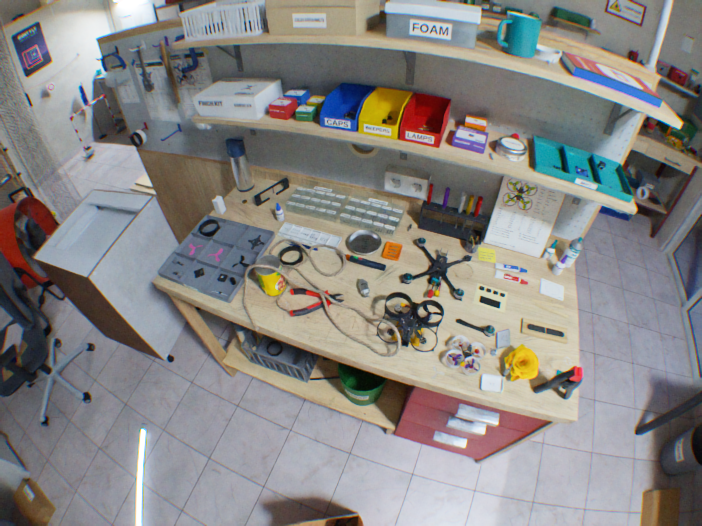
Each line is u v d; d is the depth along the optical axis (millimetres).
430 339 894
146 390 1618
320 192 1250
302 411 1582
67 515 1076
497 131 897
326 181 1283
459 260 1059
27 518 917
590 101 714
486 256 1084
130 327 1375
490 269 1048
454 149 818
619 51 1855
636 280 2047
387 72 889
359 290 1006
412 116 923
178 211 1831
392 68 875
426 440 1328
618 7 1606
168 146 1450
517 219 1033
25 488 1028
